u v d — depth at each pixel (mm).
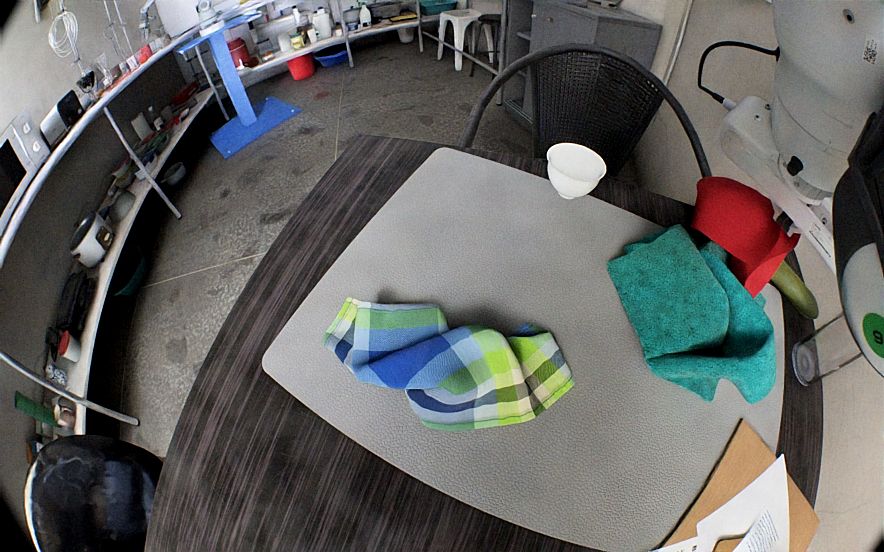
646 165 1322
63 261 769
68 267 808
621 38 961
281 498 190
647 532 162
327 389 246
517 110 1666
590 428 222
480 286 300
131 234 1379
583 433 220
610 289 294
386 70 2268
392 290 300
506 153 1553
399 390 247
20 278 417
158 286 1149
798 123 92
